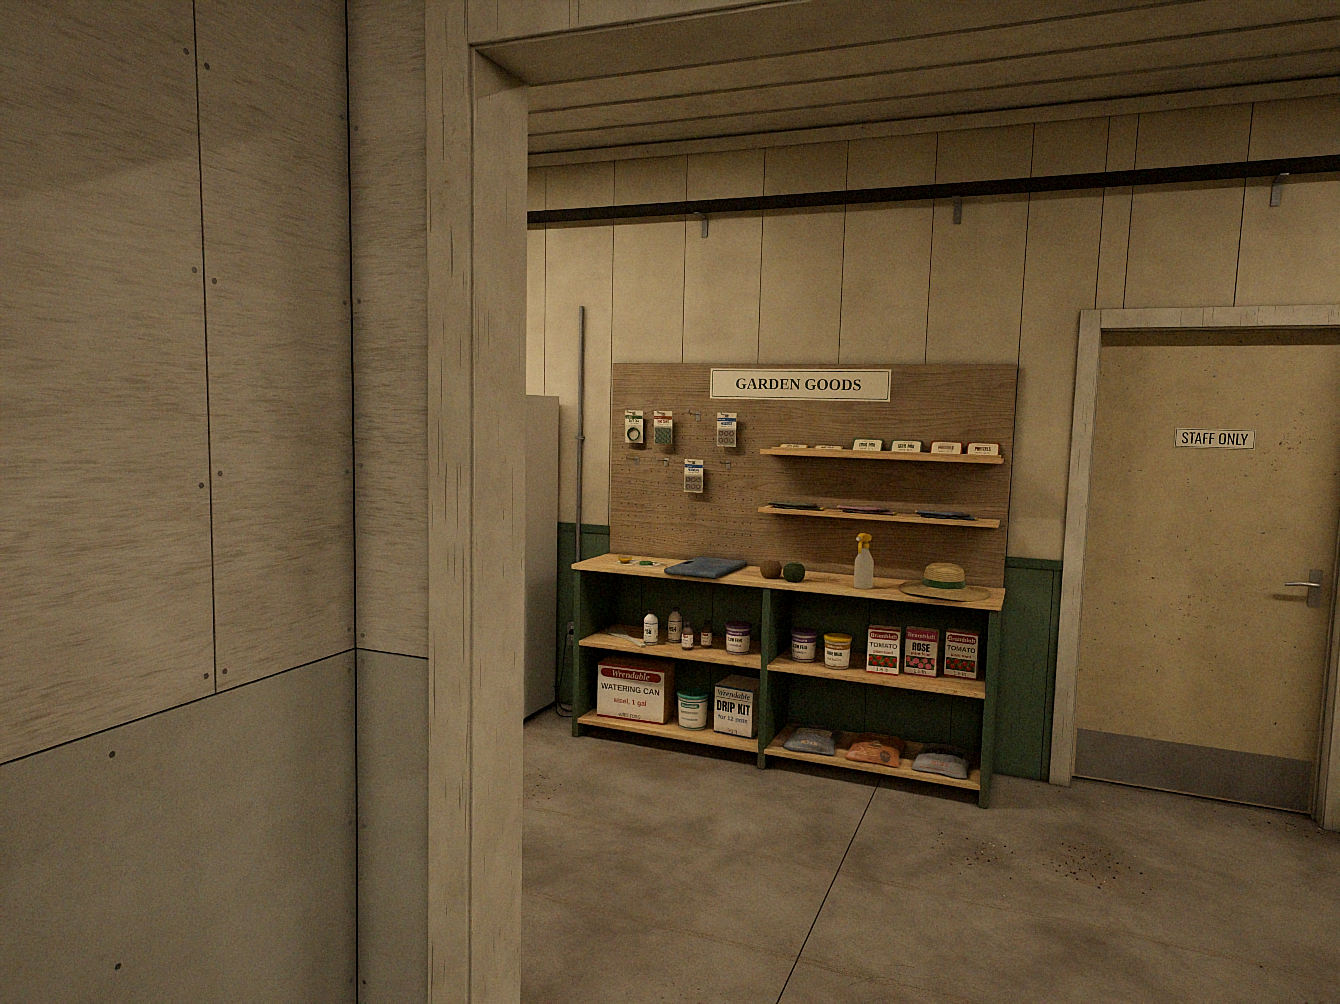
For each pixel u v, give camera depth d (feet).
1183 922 10.073
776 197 14.217
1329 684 12.548
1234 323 12.393
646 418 15.626
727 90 12.715
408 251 4.935
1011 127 13.242
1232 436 12.856
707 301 15.161
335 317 4.997
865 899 10.327
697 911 9.985
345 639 5.221
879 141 13.933
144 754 4.090
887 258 14.032
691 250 15.189
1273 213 12.171
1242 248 12.329
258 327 4.522
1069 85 12.302
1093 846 11.785
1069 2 3.996
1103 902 10.428
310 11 4.719
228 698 4.491
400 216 4.934
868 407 14.218
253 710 4.639
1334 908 10.486
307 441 4.862
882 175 13.958
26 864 3.648
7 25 3.404
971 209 13.531
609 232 15.709
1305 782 12.900
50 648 3.675
